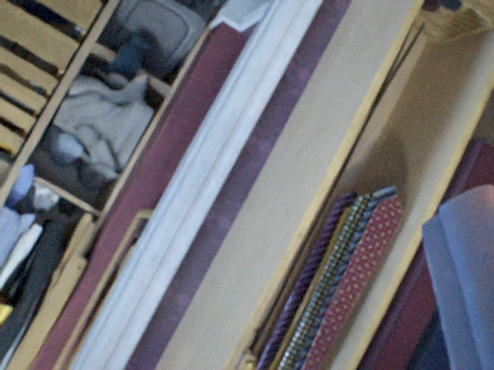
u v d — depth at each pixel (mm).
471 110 2376
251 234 2548
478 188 117
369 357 2279
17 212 4156
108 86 4015
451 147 2374
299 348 2457
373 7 2629
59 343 3594
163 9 3777
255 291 2261
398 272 2293
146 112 3844
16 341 3666
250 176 2796
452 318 98
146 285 2685
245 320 2214
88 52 3842
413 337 2274
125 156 3948
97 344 2666
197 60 3829
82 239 3782
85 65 3856
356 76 2434
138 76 3863
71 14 3808
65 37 3801
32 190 3949
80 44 4354
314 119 2580
